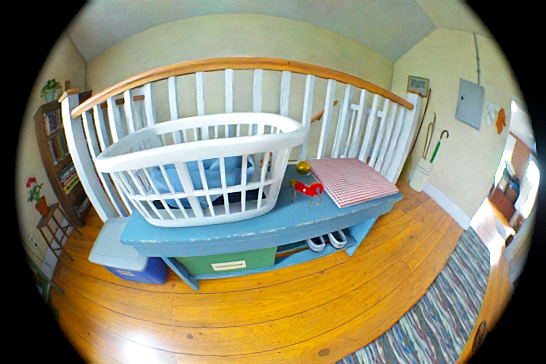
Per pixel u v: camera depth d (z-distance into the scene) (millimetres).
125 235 281
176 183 285
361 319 446
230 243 384
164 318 378
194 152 211
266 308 532
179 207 314
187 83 1110
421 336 223
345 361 272
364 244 841
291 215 428
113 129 374
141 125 1013
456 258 531
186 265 459
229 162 377
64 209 388
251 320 475
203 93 460
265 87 1360
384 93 622
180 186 286
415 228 913
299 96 1497
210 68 408
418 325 292
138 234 299
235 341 379
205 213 401
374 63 1388
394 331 327
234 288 603
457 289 320
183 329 367
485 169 487
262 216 419
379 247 808
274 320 483
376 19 755
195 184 296
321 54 1255
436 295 387
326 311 512
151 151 187
